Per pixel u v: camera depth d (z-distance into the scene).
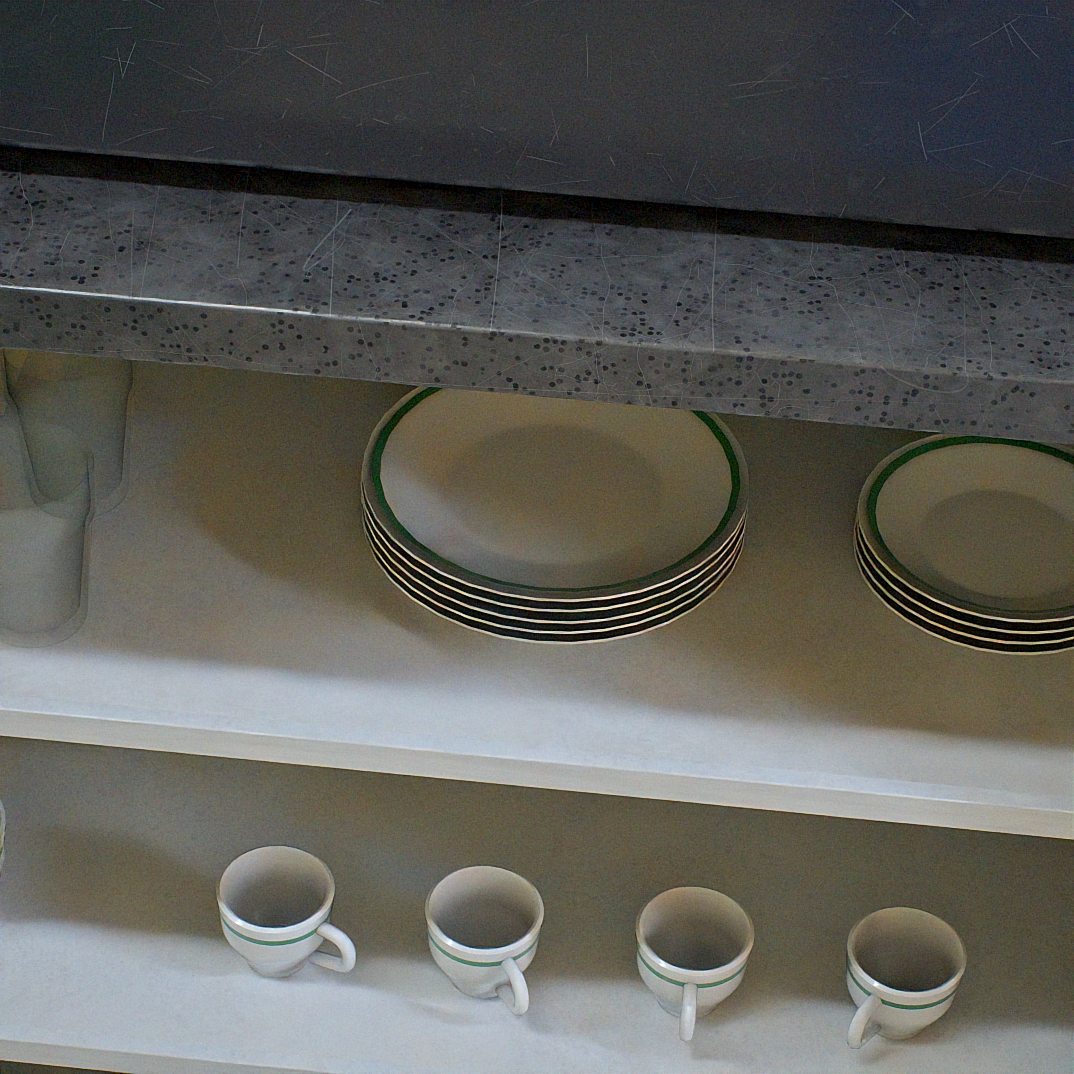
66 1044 1.429
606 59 1.039
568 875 1.532
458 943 1.423
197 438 1.430
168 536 1.370
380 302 1.050
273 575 1.351
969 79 1.029
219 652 1.308
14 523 1.373
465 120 1.062
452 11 1.032
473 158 1.072
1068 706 1.303
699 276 1.072
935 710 1.297
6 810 1.553
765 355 1.035
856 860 1.550
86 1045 1.429
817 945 1.501
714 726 1.283
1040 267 1.086
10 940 1.480
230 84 1.061
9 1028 1.435
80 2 1.044
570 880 1.529
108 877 1.517
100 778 1.574
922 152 1.052
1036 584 1.330
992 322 1.056
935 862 1.551
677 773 1.259
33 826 1.544
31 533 1.368
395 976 1.472
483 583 1.288
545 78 1.046
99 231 1.079
